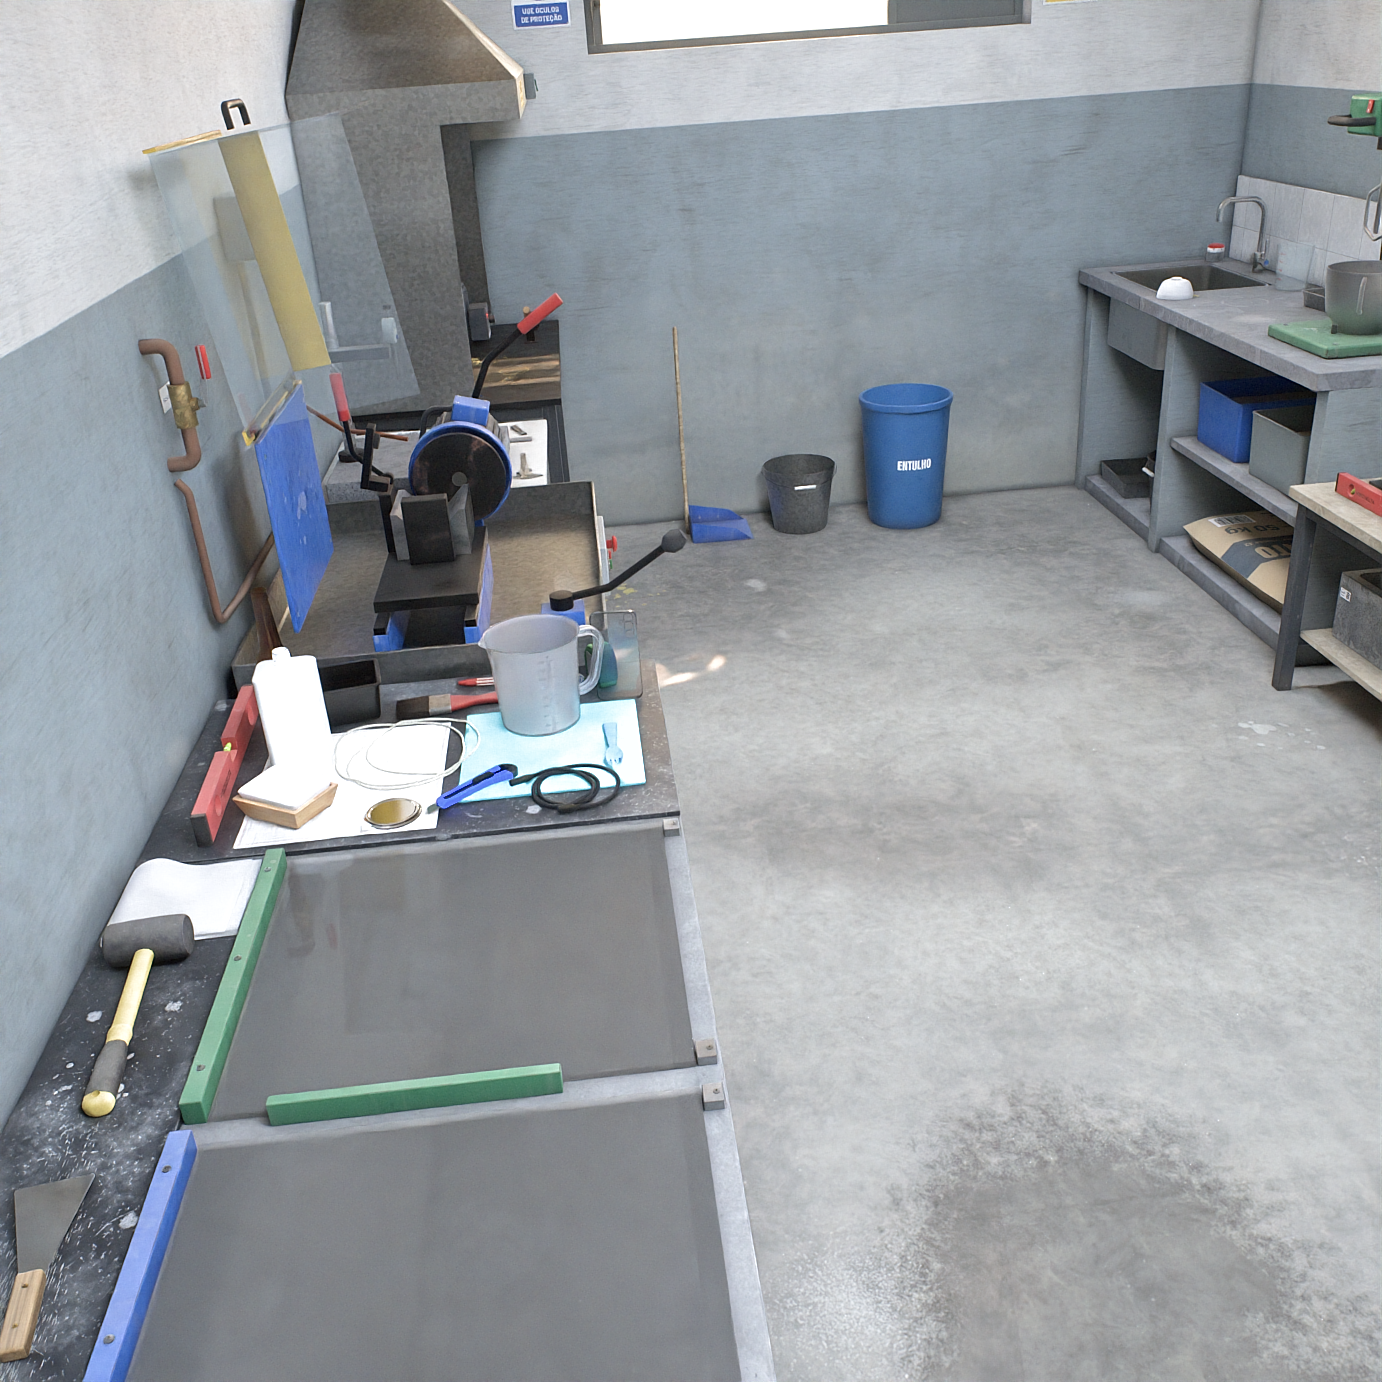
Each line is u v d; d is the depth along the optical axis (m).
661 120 4.822
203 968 1.700
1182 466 4.702
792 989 2.790
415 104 3.589
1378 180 4.241
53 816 1.682
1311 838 3.165
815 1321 2.076
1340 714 3.692
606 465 5.366
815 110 4.856
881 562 4.931
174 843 1.977
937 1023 2.669
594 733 2.195
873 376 5.309
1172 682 3.926
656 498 5.447
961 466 5.510
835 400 5.337
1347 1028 2.583
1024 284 5.205
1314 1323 2.019
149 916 1.771
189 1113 1.457
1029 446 5.500
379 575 3.026
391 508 2.734
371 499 3.324
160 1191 1.339
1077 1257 2.151
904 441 5.044
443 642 2.664
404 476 3.316
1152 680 3.946
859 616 4.501
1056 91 4.906
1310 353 3.770
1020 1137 2.387
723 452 5.388
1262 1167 2.292
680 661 4.270
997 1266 2.145
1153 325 4.751
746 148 4.891
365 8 3.746
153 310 2.279
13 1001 1.527
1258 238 4.975
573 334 5.126
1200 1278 2.102
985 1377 1.973
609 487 5.407
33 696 1.658
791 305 5.156
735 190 4.952
